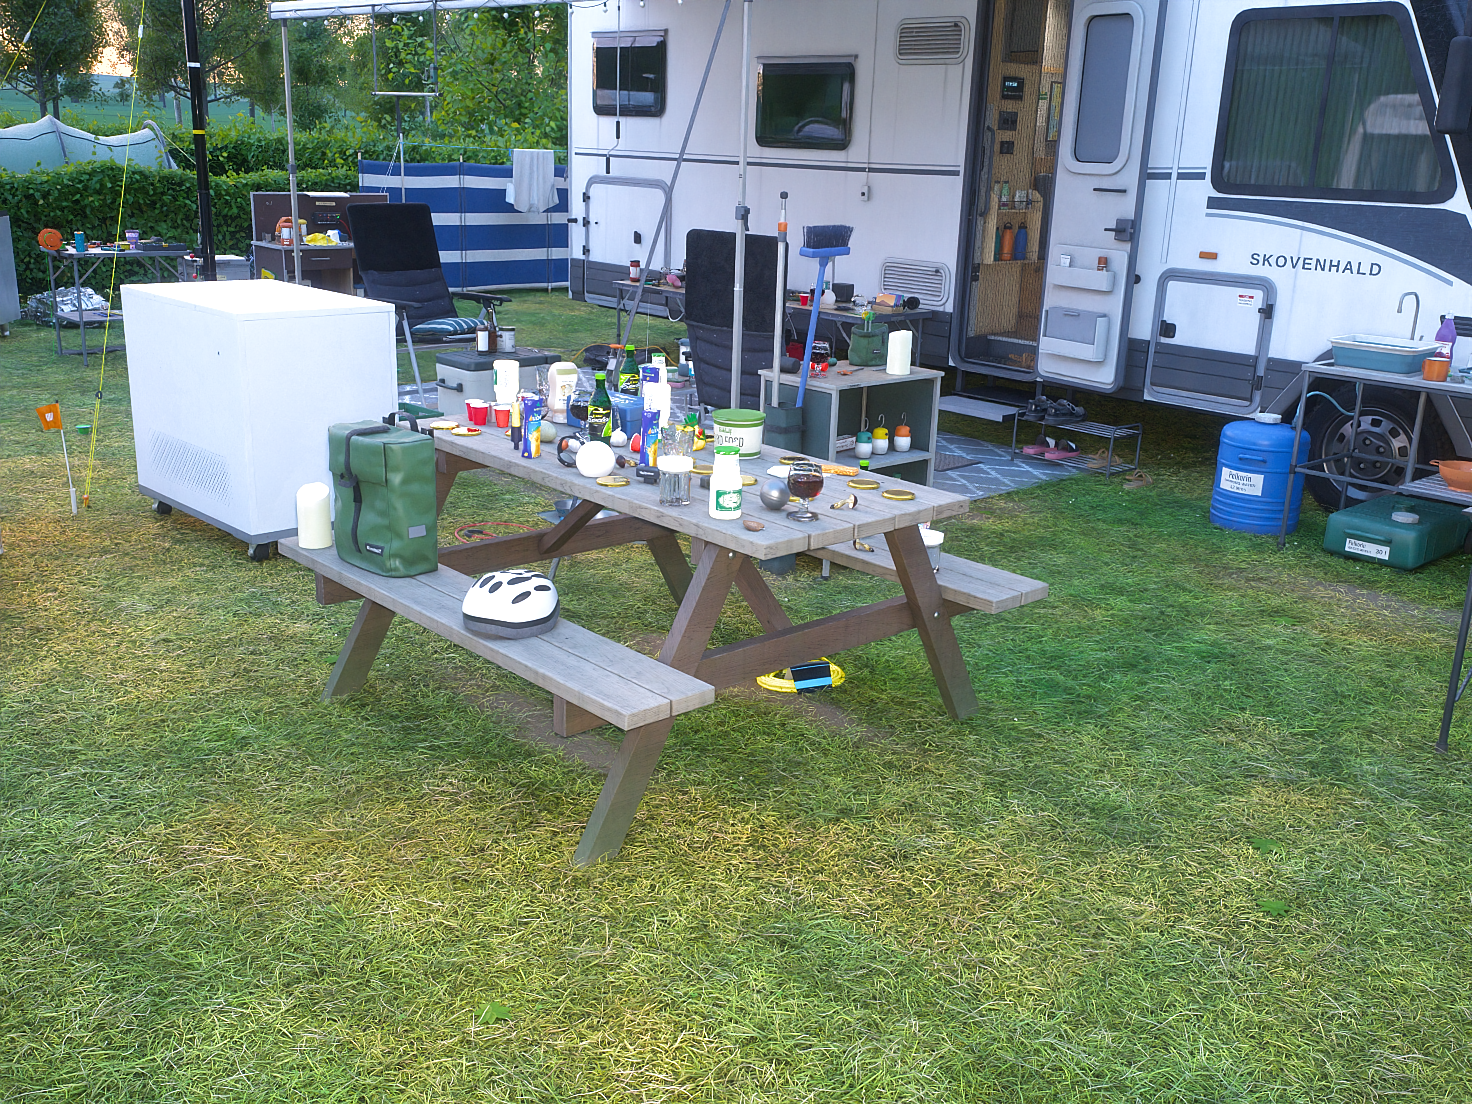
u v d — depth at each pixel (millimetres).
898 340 5327
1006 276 8109
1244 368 6608
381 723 3864
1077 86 6922
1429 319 6000
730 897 3033
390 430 3736
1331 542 5798
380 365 5316
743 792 3525
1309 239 6314
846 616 3660
